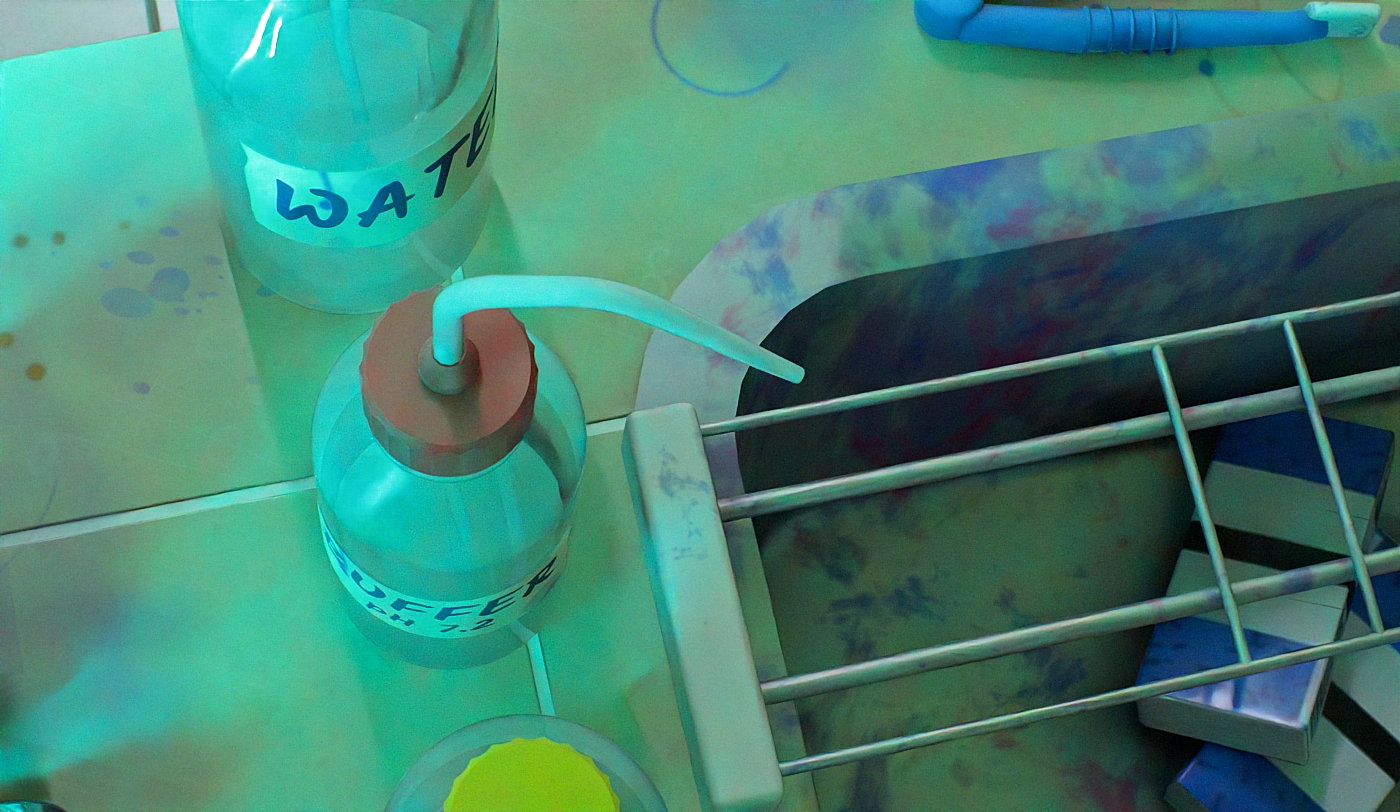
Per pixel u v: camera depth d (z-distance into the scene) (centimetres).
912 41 71.4
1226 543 81.3
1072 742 82.4
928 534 84.2
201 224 67.9
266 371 66.8
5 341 66.4
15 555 64.7
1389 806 82.7
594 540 66.1
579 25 70.7
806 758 62.5
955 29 70.6
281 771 63.6
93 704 63.7
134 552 65.0
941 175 70.0
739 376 67.7
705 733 62.2
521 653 65.0
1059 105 71.2
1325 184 71.0
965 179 70.1
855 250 69.1
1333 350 82.3
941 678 82.7
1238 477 82.6
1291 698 77.9
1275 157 71.1
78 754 63.2
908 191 69.8
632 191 69.3
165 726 63.7
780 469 79.1
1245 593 65.2
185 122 68.8
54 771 63.0
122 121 68.6
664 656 65.3
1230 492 82.3
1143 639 83.7
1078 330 75.8
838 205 69.5
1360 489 81.3
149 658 64.2
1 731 63.2
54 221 67.6
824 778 81.4
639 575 65.9
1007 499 84.8
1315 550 80.5
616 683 65.0
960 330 73.7
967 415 80.0
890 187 69.8
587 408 67.2
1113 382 80.4
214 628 64.5
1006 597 83.8
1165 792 81.5
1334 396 67.2
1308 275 76.1
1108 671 83.3
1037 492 85.0
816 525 83.9
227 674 64.2
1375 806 80.2
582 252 68.6
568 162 69.4
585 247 68.6
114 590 64.6
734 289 68.5
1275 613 79.6
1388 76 72.5
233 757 63.6
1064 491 85.1
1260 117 71.5
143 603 64.6
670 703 65.0
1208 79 71.9
